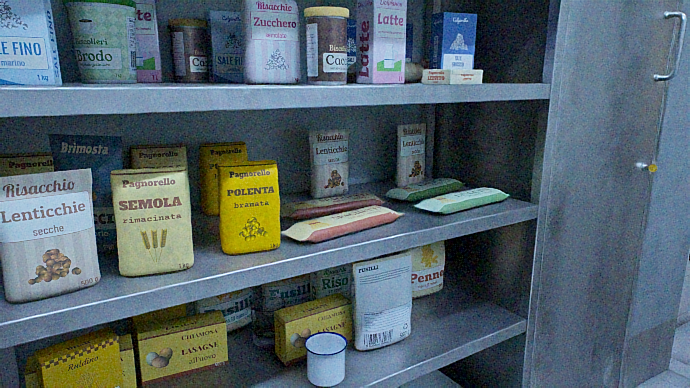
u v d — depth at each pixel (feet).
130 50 2.764
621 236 4.849
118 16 2.659
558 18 3.549
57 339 3.503
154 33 3.121
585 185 4.313
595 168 4.346
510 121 4.183
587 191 4.351
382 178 4.848
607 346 5.150
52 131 3.231
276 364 3.459
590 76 4.023
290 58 2.853
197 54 3.298
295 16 2.819
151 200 2.379
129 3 2.699
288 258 2.710
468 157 4.639
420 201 3.963
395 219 3.351
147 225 2.397
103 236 2.725
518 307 4.363
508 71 4.139
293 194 4.185
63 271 2.211
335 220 3.106
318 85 2.750
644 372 7.849
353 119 4.516
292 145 4.220
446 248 5.054
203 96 2.261
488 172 4.456
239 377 3.312
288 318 3.410
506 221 3.697
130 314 2.279
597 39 3.972
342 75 2.760
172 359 3.269
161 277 2.453
